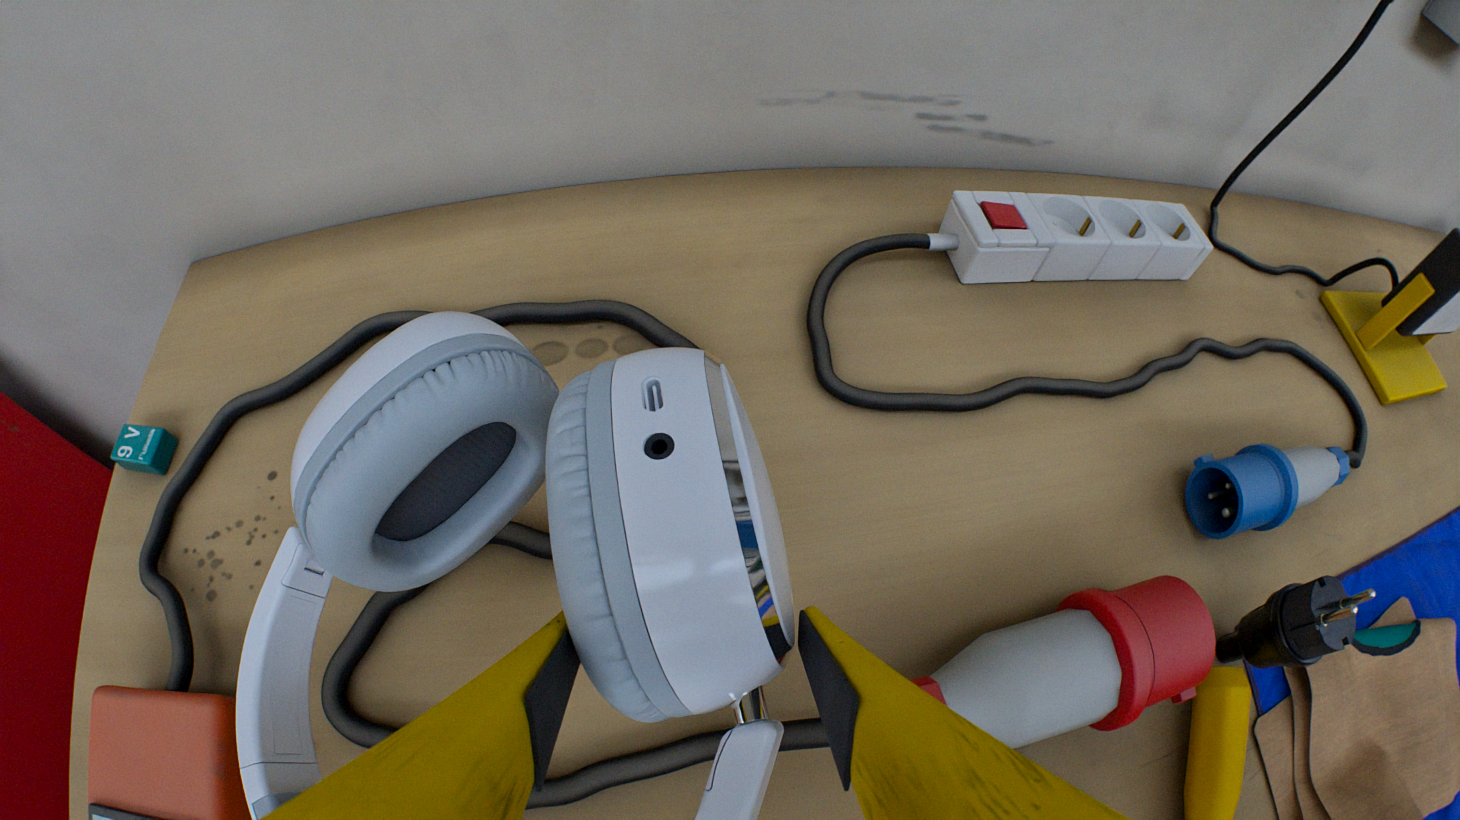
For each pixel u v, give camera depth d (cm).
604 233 37.4
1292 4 29.0
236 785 17.9
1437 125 37.7
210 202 32.0
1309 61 33.4
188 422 28.9
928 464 30.7
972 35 33.3
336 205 36.1
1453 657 23.6
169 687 19.4
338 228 37.2
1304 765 22.0
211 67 24.1
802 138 39.7
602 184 39.8
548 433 13.5
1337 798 19.8
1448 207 50.5
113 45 19.8
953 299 36.4
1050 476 30.8
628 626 11.1
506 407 16.0
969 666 21.6
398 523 17.0
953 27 32.7
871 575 27.7
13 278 28.6
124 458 25.5
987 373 33.8
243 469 27.8
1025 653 21.0
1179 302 38.5
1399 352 37.8
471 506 18.6
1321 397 35.4
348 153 32.9
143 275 34.8
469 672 24.2
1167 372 35.0
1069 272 37.2
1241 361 36.2
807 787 22.9
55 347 36.7
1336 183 46.9
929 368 33.7
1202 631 20.7
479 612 25.6
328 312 33.5
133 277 34.5
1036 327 35.9
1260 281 41.1
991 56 34.8
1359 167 44.5
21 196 23.7
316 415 14.5
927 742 7.5
